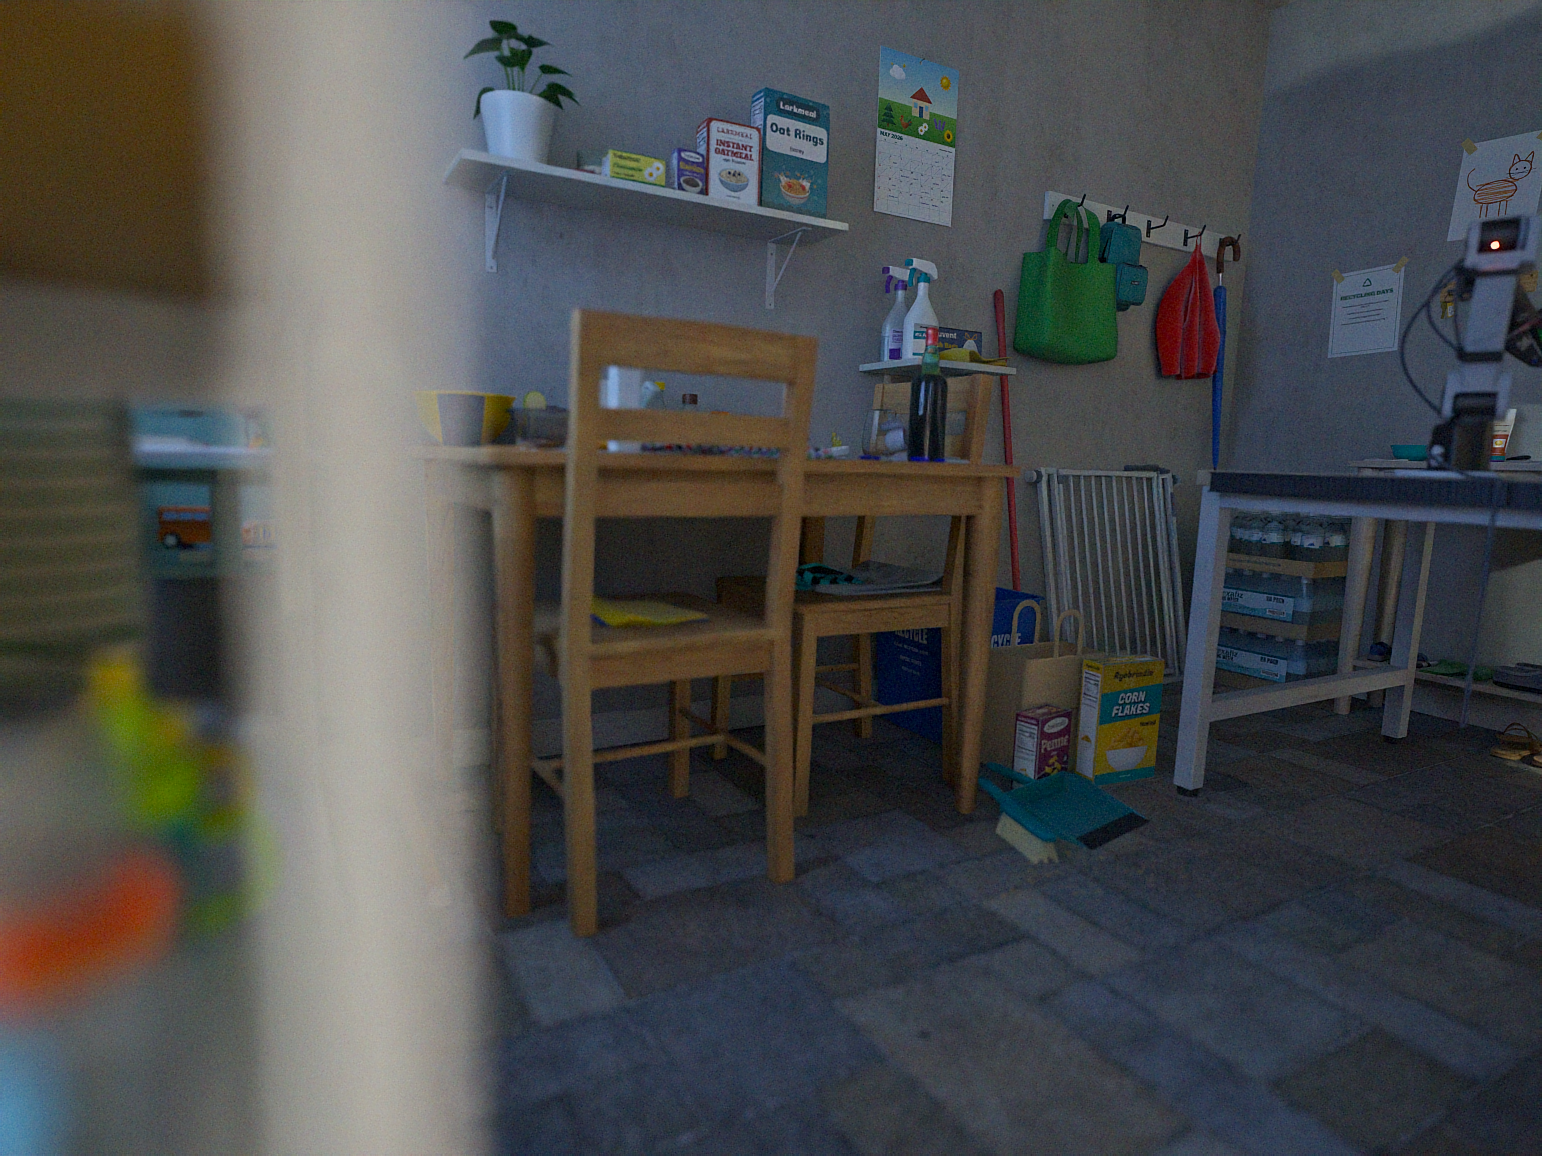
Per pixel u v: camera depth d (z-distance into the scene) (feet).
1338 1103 3.454
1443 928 4.829
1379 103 9.423
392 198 0.394
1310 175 10.066
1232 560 10.081
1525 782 7.226
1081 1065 3.626
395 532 0.413
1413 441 9.271
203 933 1.454
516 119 5.789
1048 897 5.034
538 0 6.349
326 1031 0.428
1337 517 9.538
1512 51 8.416
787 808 5.091
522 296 6.569
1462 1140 3.281
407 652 0.423
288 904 1.554
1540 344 5.529
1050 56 8.790
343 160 0.383
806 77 7.488
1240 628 10.022
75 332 1.822
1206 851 5.713
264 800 2.001
